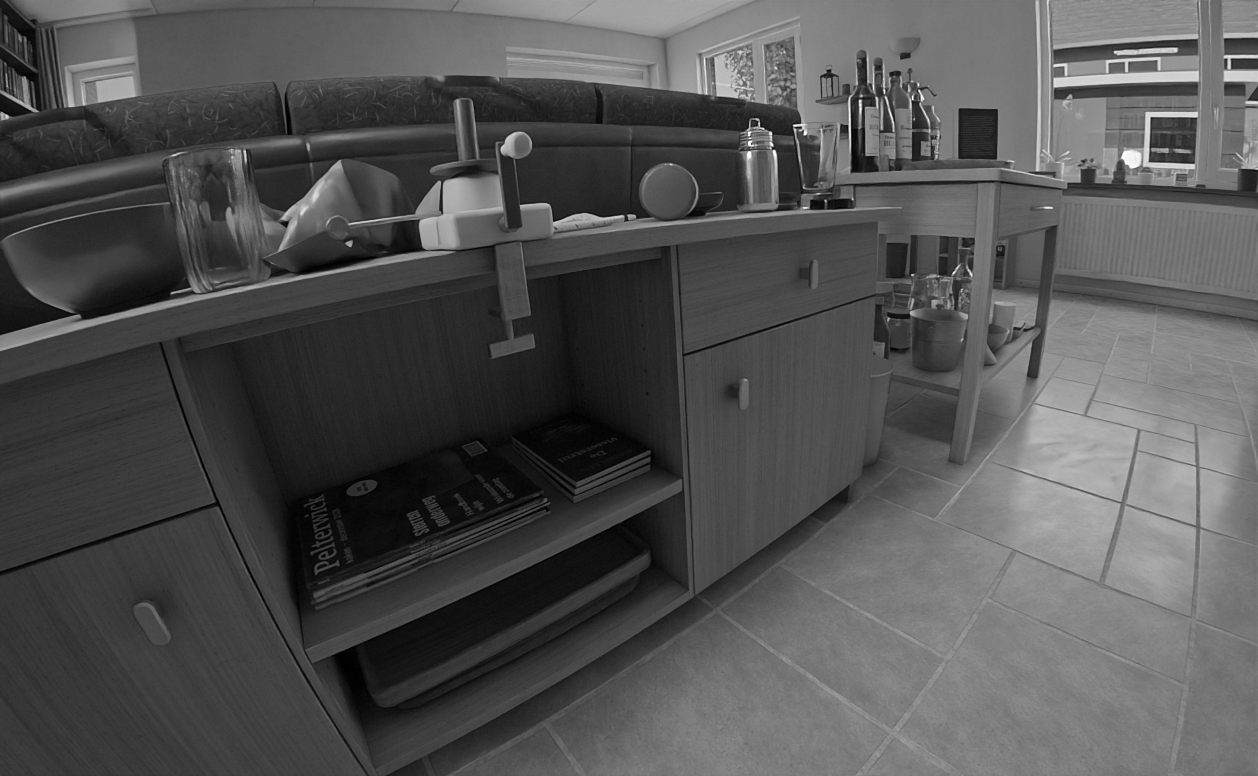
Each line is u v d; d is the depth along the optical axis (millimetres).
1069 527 846
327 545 500
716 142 1019
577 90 871
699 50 4990
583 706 634
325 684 423
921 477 1101
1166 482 908
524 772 540
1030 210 1135
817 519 1003
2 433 225
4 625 228
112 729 285
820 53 3943
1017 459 1114
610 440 729
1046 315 1513
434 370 710
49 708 250
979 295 1001
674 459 669
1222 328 1939
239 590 351
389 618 446
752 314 678
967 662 619
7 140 378
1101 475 988
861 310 867
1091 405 1335
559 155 816
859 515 997
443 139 689
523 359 798
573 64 4957
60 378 249
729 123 1123
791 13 4024
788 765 525
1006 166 970
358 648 549
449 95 735
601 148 862
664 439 675
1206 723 413
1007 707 536
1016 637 639
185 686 327
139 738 301
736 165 725
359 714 528
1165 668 510
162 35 2615
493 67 4264
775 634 730
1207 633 534
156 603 306
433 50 3901
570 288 779
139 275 307
